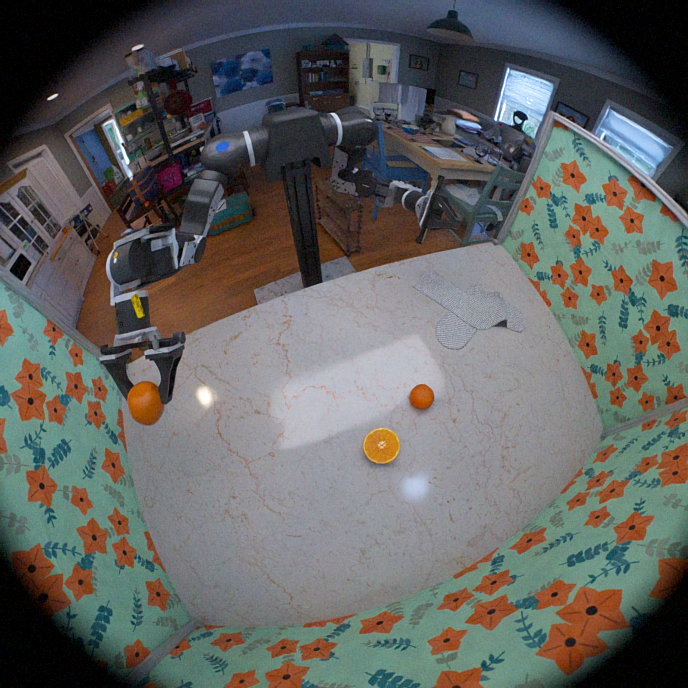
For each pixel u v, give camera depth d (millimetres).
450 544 403
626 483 212
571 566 159
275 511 442
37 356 204
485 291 676
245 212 1898
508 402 541
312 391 556
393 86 1550
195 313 1598
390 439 483
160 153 1300
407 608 295
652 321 263
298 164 474
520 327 627
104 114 1303
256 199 2187
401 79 2655
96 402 397
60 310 1255
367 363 584
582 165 295
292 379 567
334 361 586
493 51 1228
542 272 642
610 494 233
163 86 1244
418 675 99
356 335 613
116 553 215
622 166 185
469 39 533
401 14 894
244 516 431
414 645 168
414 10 743
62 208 1365
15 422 116
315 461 492
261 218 2028
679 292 165
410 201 499
